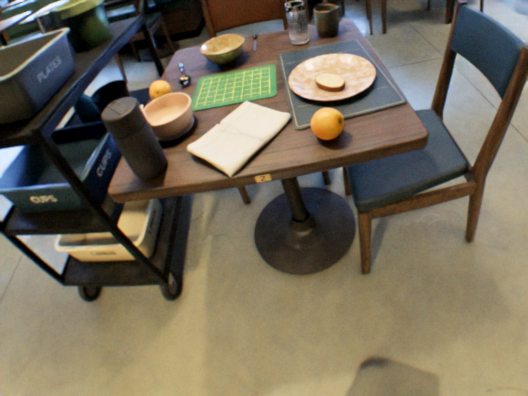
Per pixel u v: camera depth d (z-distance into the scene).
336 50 0.985
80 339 0.740
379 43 2.726
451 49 1.072
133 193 0.535
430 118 1.122
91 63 0.771
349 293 0.996
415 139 0.629
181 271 1.062
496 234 1.136
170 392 0.653
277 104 0.768
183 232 1.228
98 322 0.816
